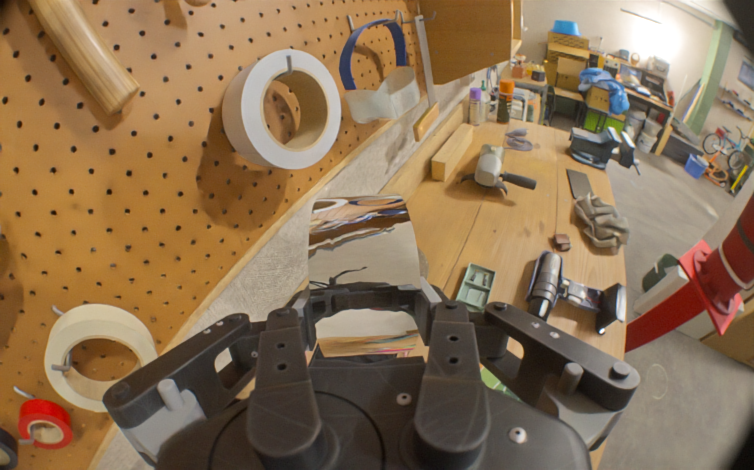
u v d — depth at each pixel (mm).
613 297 268
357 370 52
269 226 291
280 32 192
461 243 510
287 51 154
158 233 174
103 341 134
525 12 2005
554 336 51
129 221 146
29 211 63
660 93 1204
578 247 417
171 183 171
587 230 422
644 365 645
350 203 118
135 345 131
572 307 344
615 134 472
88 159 99
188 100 155
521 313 68
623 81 1546
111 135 110
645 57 1185
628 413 545
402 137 547
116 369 146
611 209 388
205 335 63
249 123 156
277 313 79
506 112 789
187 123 164
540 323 59
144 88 118
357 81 322
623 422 531
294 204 312
